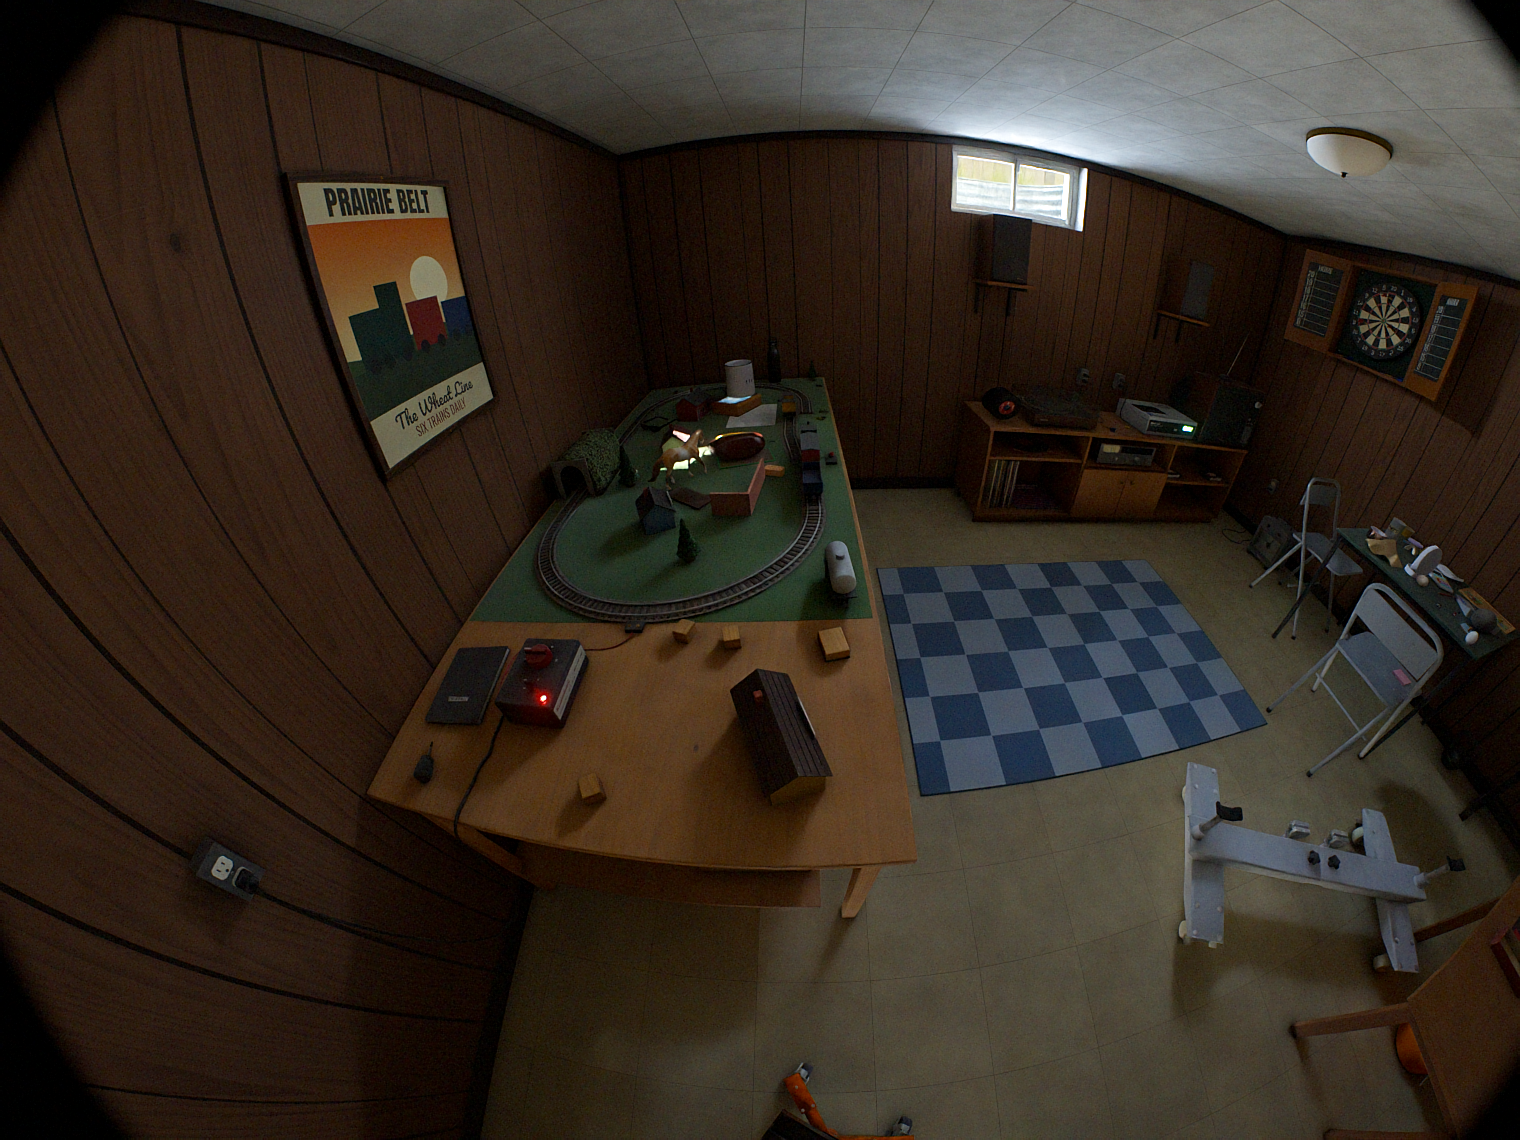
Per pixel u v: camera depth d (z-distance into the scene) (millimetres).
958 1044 717
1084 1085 553
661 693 803
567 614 984
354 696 619
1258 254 1613
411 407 777
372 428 663
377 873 567
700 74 927
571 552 1185
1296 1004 481
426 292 755
